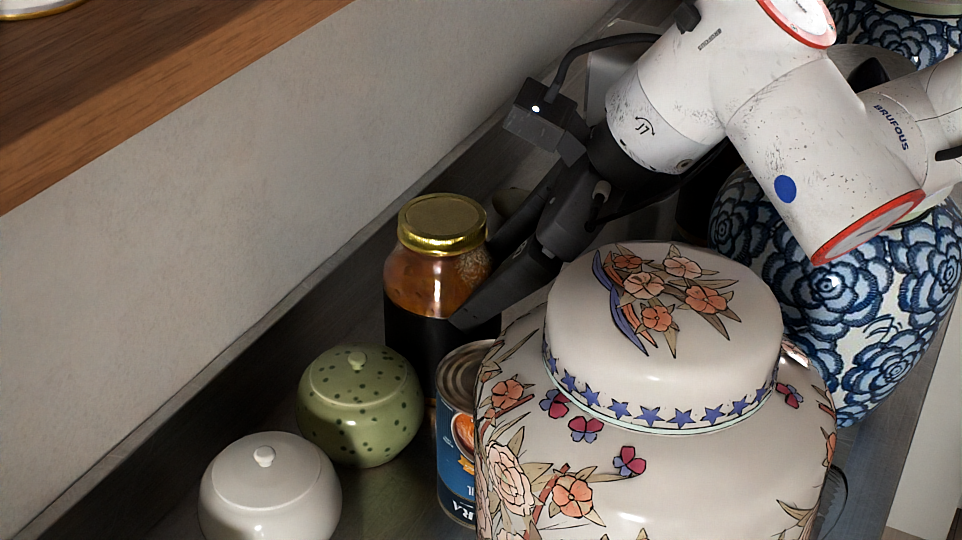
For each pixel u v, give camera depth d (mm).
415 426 910
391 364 914
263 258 935
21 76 444
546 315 640
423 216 925
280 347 965
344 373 902
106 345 790
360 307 1073
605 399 605
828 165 694
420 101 1103
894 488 915
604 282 634
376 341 1057
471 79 1190
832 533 875
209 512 805
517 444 626
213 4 505
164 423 848
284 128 911
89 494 792
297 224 967
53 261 723
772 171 717
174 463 873
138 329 816
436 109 1138
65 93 433
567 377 620
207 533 811
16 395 726
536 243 830
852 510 895
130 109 450
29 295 712
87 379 782
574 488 601
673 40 754
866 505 899
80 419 787
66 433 778
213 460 838
